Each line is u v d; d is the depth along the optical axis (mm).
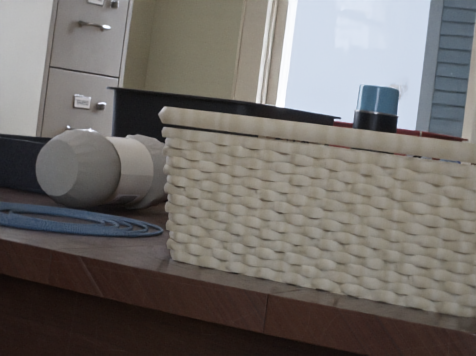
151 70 4888
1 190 1405
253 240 880
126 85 4789
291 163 857
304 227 856
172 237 926
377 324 759
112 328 954
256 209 878
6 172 1467
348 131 828
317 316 781
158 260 912
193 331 915
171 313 926
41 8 3353
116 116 1830
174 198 915
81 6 3450
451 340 734
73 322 974
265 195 869
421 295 812
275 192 868
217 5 4737
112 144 1286
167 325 928
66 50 3418
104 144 1259
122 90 1817
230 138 884
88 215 1197
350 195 833
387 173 818
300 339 787
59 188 1236
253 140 872
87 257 877
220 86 4721
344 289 843
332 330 775
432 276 804
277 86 4638
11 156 1463
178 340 922
